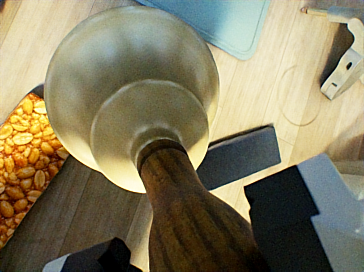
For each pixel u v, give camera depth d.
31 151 0.254
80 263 0.072
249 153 0.339
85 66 0.168
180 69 0.163
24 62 0.266
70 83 0.172
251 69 0.352
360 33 0.325
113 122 0.140
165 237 0.083
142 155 0.126
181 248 0.077
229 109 0.341
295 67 0.375
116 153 0.143
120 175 0.148
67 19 0.279
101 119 0.141
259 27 0.352
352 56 0.338
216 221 0.081
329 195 0.056
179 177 0.108
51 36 0.274
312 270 0.058
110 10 0.176
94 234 0.288
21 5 0.265
